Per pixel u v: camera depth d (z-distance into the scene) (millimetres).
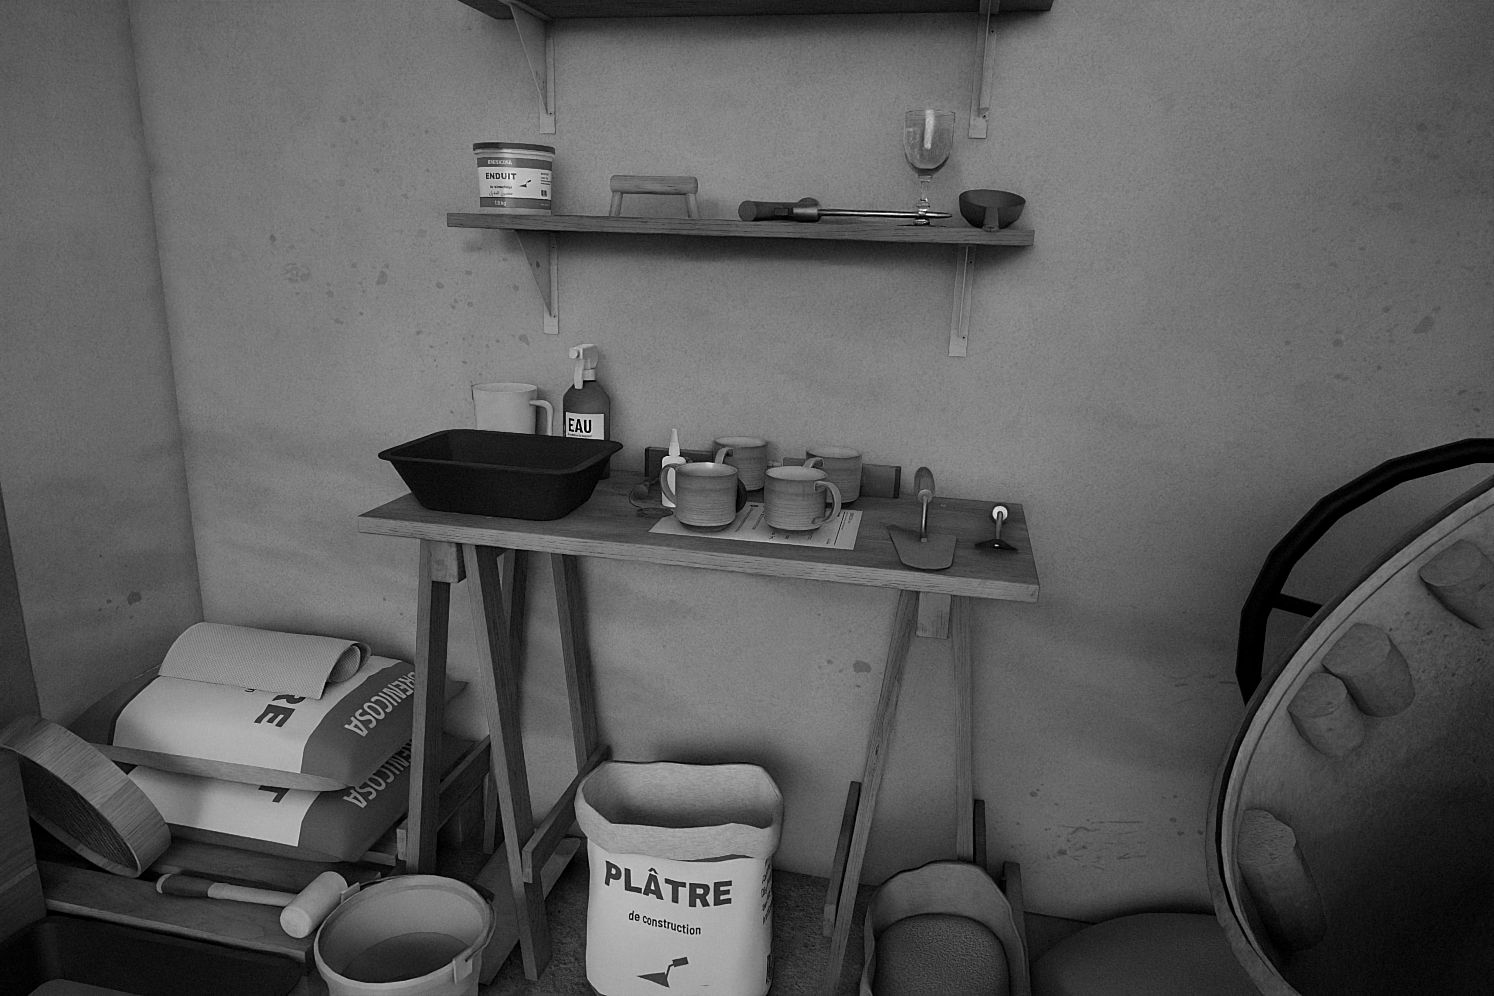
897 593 1748
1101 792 1759
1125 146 1484
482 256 1759
